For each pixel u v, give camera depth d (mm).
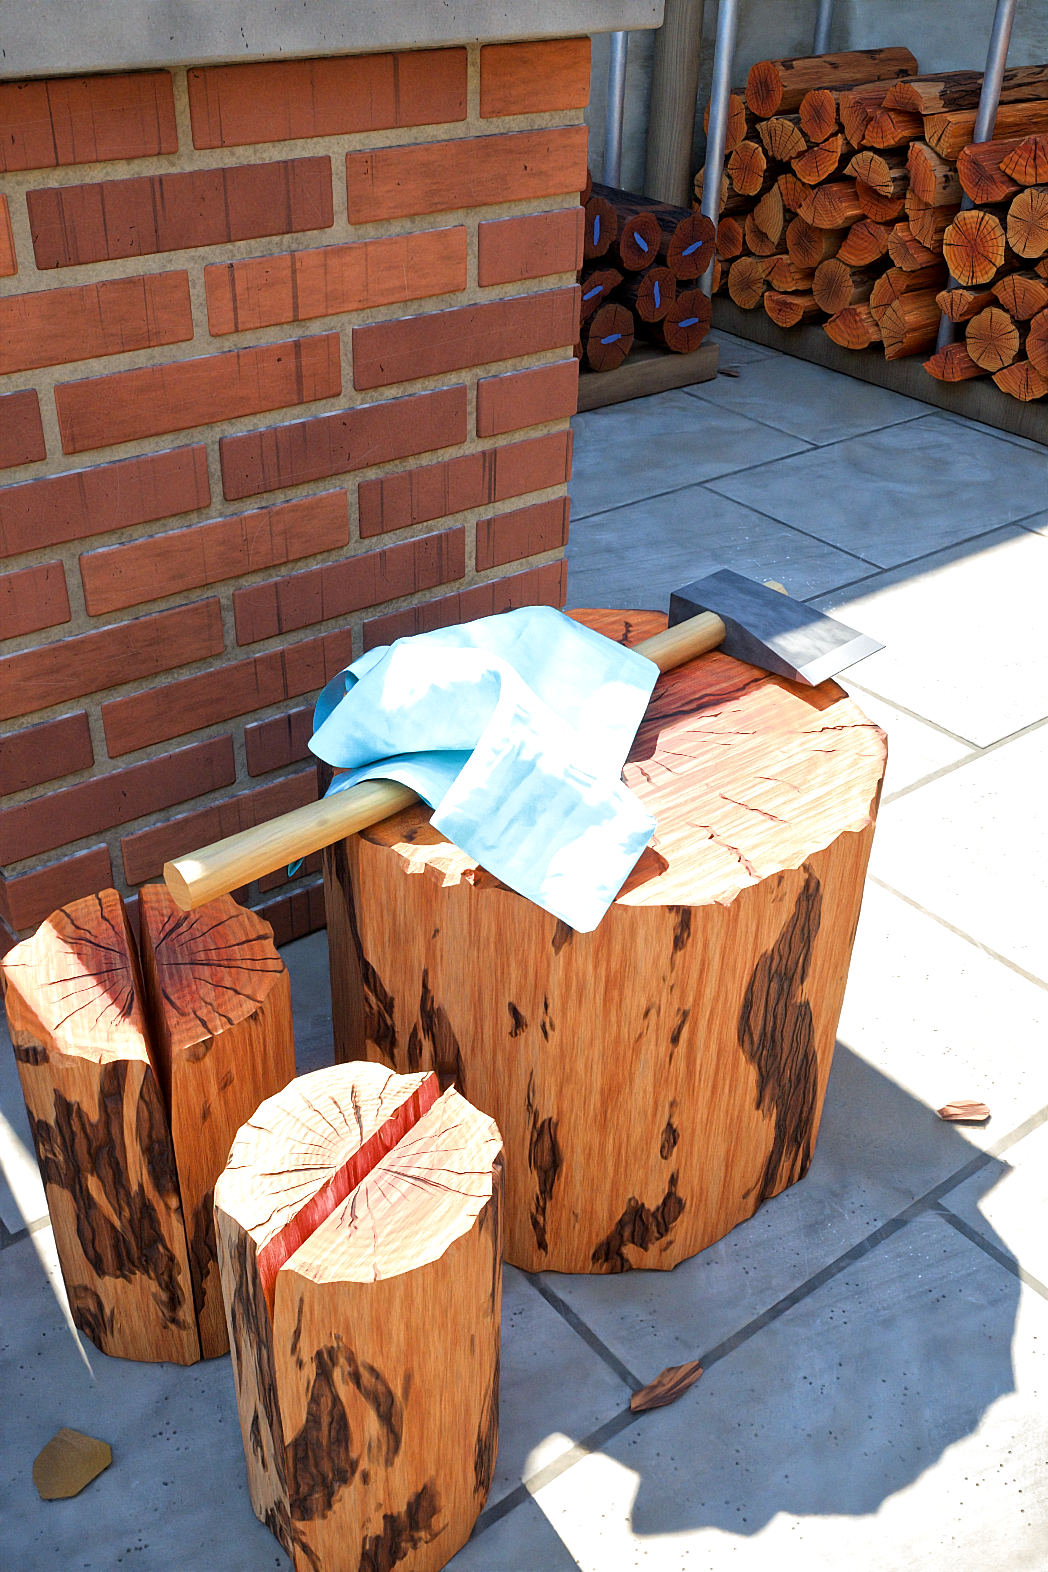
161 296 1094
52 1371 1073
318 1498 897
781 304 3005
